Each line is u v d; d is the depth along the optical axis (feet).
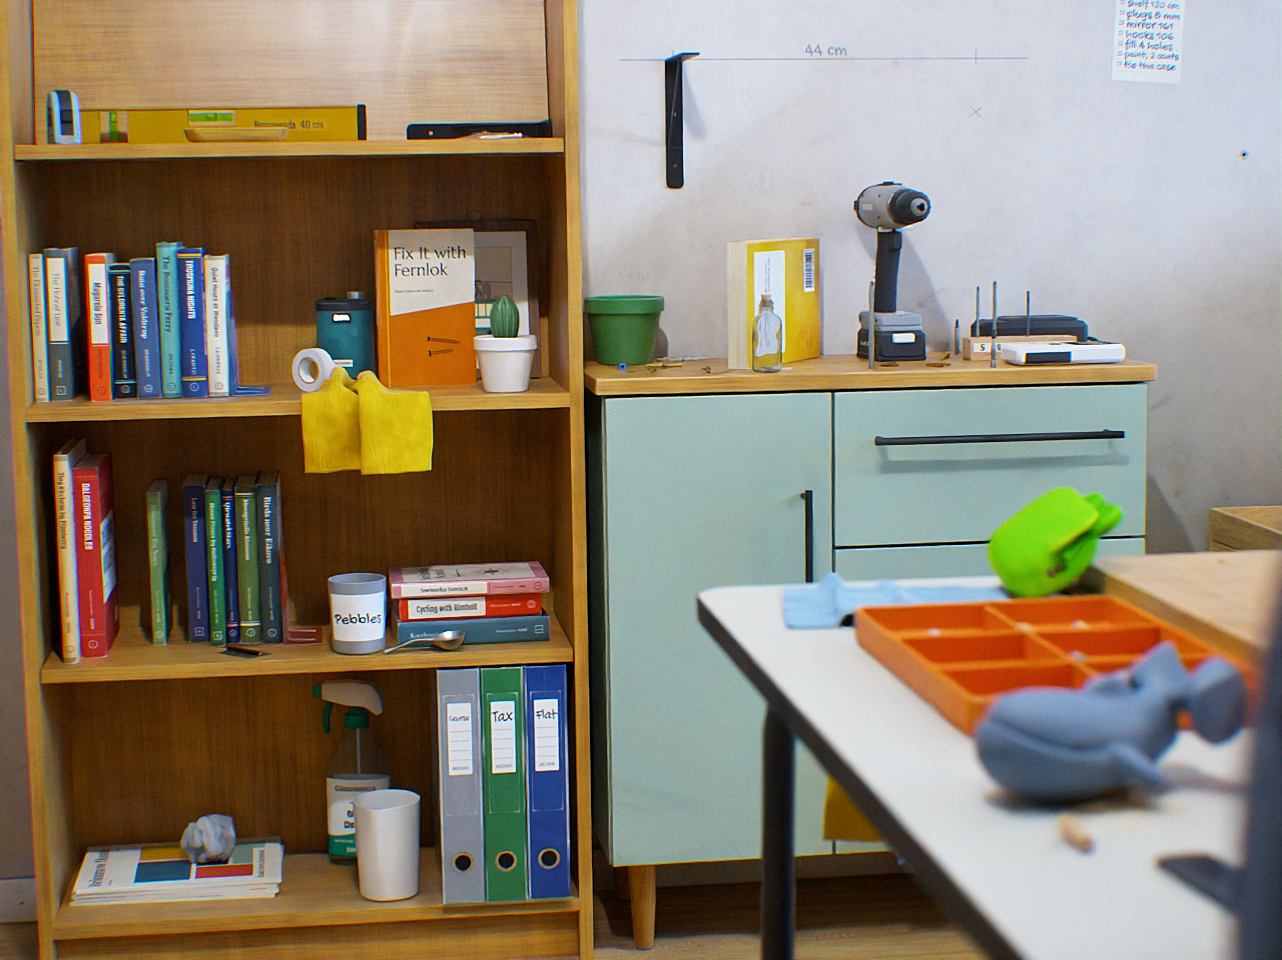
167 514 9.775
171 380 9.182
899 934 9.757
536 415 10.071
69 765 9.866
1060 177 10.339
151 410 8.924
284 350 9.874
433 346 9.578
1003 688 3.818
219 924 9.233
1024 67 10.247
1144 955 2.541
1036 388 9.363
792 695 3.889
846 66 10.130
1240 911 1.399
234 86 9.471
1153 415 10.552
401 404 9.032
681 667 9.300
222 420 9.875
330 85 9.527
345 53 9.545
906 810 3.156
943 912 10.045
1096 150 10.346
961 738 3.565
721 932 9.820
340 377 9.092
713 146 10.091
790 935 4.805
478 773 9.276
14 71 8.816
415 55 9.585
